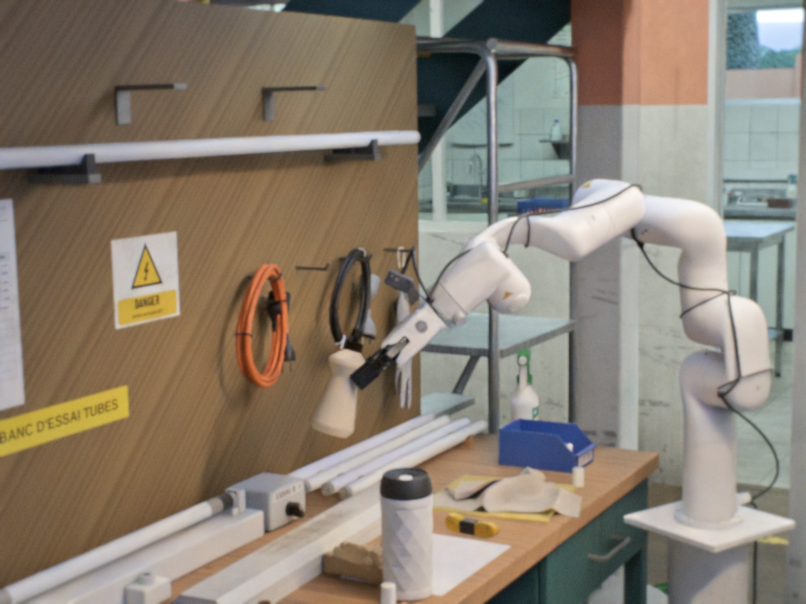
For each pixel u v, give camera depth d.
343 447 2.724
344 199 2.672
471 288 2.093
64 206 1.972
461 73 4.078
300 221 2.535
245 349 2.287
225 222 2.325
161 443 2.204
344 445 2.727
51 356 1.966
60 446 1.994
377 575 2.008
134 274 2.119
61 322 1.981
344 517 2.197
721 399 2.314
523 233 2.233
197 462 2.293
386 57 2.788
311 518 2.346
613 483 2.533
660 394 5.599
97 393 2.059
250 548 2.190
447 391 6.096
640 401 5.646
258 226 2.414
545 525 2.285
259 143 2.226
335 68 2.614
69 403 2.005
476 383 6.017
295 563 2.006
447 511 2.372
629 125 3.740
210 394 2.315
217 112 2.287
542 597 2.286
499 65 4.013
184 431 2.257
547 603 2.284
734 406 2.300
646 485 2.755
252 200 2.393
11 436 1.903
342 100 2.644
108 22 2.033
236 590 1.875
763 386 2.298
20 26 1.875
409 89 2.884
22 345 1.913
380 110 2.779
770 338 7.525
